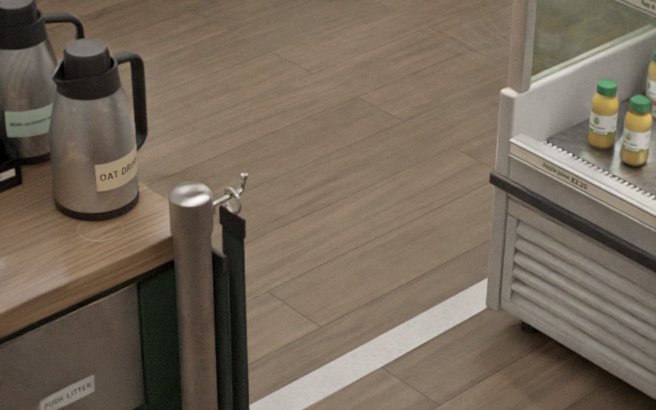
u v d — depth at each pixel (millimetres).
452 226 3967
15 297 2143
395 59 4701
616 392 3432
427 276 3788
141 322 2335
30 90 2364
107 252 2236
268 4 5000
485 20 4925
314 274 3789
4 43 2336
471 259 3849
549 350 3555
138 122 2363
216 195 4073
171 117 4402
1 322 2122
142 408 2404
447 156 4246
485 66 4673
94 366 2304
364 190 4101
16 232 2274
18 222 2296
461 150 4272
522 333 3606
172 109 4439
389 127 4369
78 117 2222
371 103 4479
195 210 2181
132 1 5012
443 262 3837
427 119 4408
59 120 2238
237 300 2342
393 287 3749
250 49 4744
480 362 3517
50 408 2277
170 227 2218
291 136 4323
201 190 2192
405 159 4230
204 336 2296
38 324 2193
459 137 4329
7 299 2139
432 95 4522
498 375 3479
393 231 3945
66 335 2243
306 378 3461
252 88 4544
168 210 2327
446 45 4781
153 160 4211
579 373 3487
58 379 2266
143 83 2327
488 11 4979
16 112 2375
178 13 4942
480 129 4367
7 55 2343
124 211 2311
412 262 3835
